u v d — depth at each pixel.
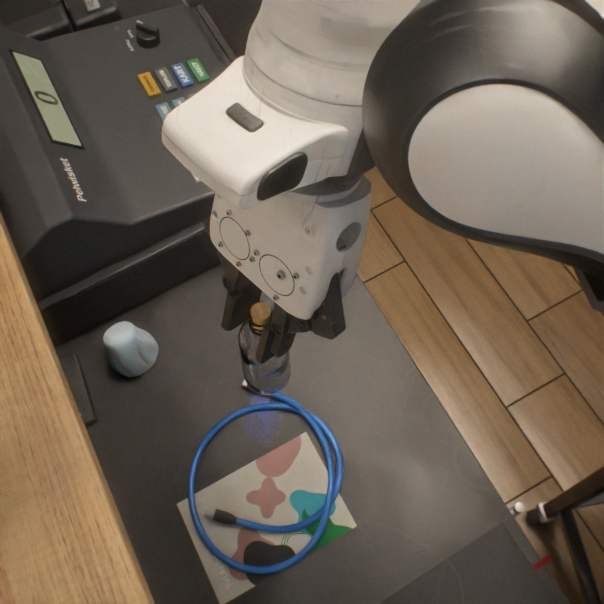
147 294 0.980
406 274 1.819
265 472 0.884
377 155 0.285
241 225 0.464
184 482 0.887
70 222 0.798
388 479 0.870
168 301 0.997
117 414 0.932
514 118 0.239
